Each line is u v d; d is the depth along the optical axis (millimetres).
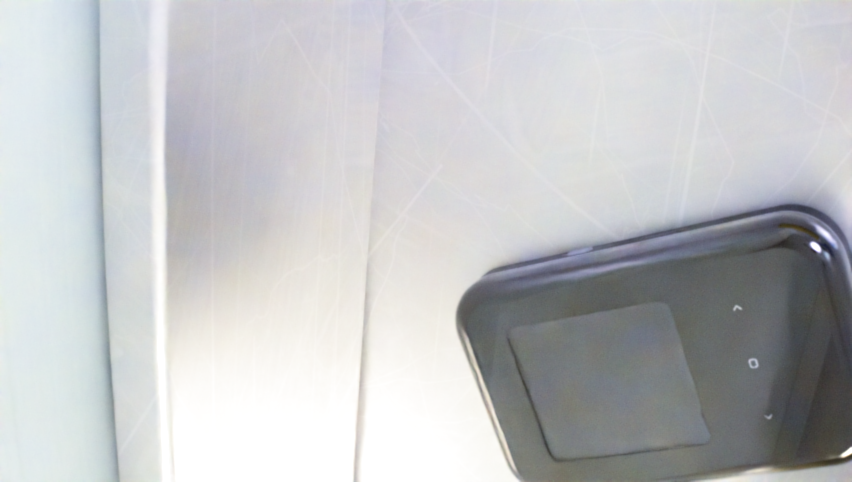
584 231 285
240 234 259
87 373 253
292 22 253
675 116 263
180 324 247
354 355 329
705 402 267
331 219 295
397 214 312
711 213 267
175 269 240
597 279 271
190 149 233
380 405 339
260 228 266
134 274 240
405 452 340
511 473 305
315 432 320
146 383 250
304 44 260
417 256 313
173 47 219
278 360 290
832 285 242
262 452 296
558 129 279
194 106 231
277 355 289
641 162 271
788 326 250
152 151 225
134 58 219
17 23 205
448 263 309
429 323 319
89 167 236
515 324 286
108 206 237
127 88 222
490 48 281
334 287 307
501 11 276
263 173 261
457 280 309
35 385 238
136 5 214
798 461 260
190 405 259
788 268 246
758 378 258
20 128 214
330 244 298
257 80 248
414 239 312
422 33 289
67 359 246
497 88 284
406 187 307
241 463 287
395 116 301
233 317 266
